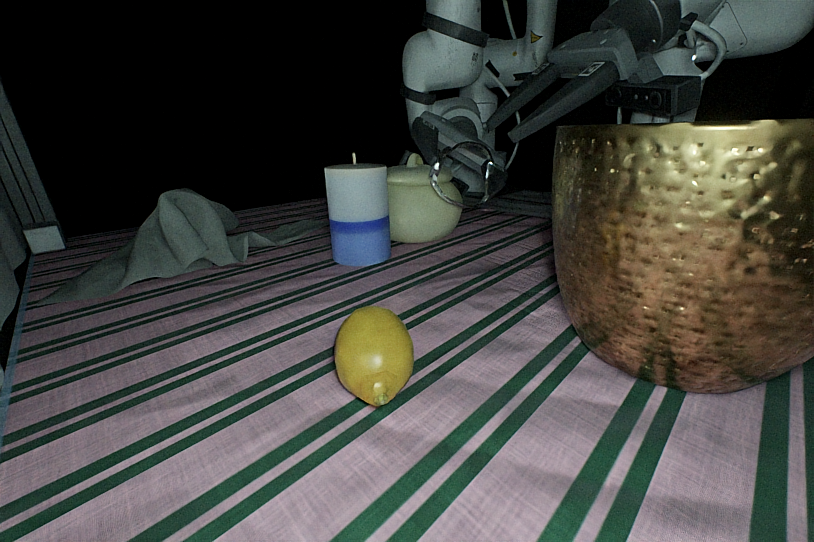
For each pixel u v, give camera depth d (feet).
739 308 0.499
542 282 1.177
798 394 0.666
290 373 0.758
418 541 0.442
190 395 0.701
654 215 0.508
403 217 1.509
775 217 0.434
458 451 0.564
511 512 0.473
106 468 0.550
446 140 1.620
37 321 1.002
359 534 0.451
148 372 0.772
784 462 0.533
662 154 0.478
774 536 0.438
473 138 1.668
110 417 0.650
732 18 1.380
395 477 0.524
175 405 0.675
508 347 0.830
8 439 0.607
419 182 1.494
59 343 0.891
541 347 0.827
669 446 0.564
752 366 0.554
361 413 0.645
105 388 0.726
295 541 0.445
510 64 2.130
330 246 1.605
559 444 0.573
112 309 1.061
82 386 0.734
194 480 0.527
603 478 0.515
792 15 1.297
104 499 0.503
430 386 0.710
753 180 0.429
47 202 1.669
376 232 1.334
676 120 1.585
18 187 1.592
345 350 0.628
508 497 0.492
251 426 0.622
